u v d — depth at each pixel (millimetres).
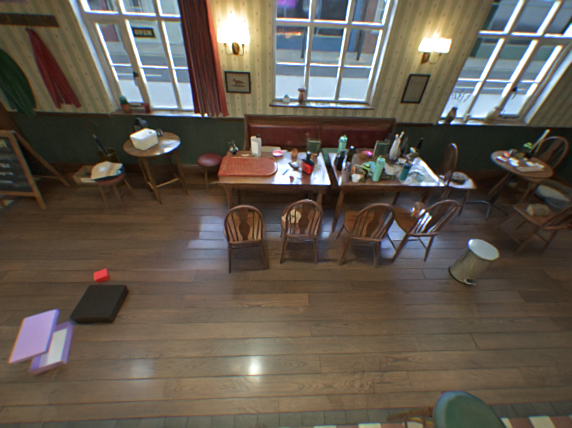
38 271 2470
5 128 3279
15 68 2829
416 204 2505
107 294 2209
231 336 2095
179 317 2194
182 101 3294
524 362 2046
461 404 1180
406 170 2501
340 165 2655
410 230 2443
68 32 2654
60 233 2846
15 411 1675
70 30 2643
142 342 2029
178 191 3513
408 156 2998
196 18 2461
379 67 3020
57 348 1966
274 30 2800
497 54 3044
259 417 1709
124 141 3479
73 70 2887
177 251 2730
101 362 1911
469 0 2607
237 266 2619
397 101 3262
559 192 3800
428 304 2394
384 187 2558
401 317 2285
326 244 2902
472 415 1150
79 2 2581
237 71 2952
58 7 2518
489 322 2287
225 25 2666
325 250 2834
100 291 2228
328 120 3308
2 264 2511
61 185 3495
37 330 1809
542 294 2533
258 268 2613
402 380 1912
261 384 1852
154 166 3740
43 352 1716
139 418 1677
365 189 2631
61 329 2073
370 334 2159
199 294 2365
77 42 2714
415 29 2755
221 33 2582
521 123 3544
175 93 3195
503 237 3119
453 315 2322
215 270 2571
